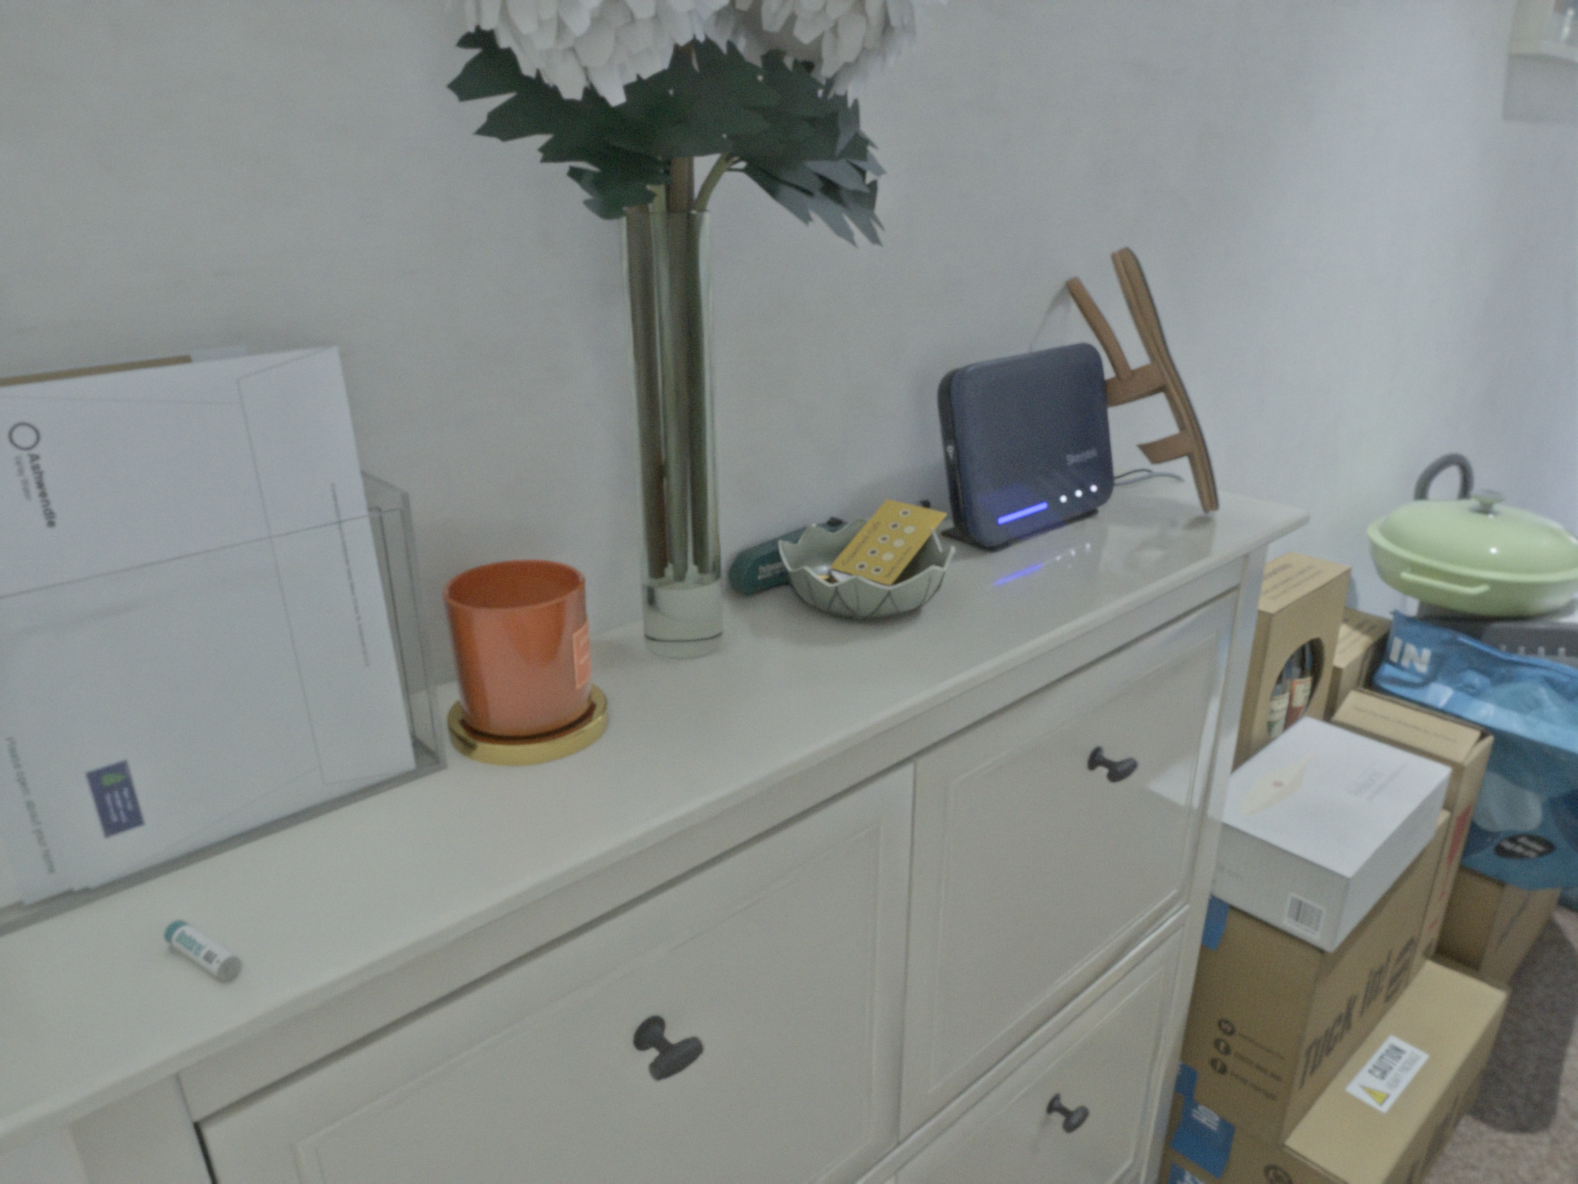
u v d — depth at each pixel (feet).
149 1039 1.373
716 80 1.975
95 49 1.610
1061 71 3.131
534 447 2.313
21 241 1.616
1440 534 5.098
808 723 2.142
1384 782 4.260
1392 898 4.341
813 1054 2.482
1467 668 4.960
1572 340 7.840
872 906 2.476
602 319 2.338
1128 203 3.537
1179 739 3.369
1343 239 4.714
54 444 1.494
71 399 1.497
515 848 1.760
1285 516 3.331
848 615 2.562
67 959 1.511
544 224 2.187
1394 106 4.710
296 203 1.864
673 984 2.090
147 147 1.692
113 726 1.617
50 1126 1.280
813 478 2.904
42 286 1.650
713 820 2.044
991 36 2.898
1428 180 5.190
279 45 1.777
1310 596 4.491
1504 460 7.431
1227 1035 4.248
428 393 2.121
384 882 1.678
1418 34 4.684
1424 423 6.084
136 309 1.745
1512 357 6.913
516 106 1.861
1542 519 5.197
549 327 2.258
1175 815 3.514
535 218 2.170
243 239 1.823
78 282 1.680
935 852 2.593
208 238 1.787
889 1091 2.763
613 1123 2.085
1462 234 5.700
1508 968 5.905
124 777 1.642
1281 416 4.768
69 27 1.581
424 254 2.040
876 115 2.701
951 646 2.470
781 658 2.418
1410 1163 4.433
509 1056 1.856
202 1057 1.391
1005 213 3.136
